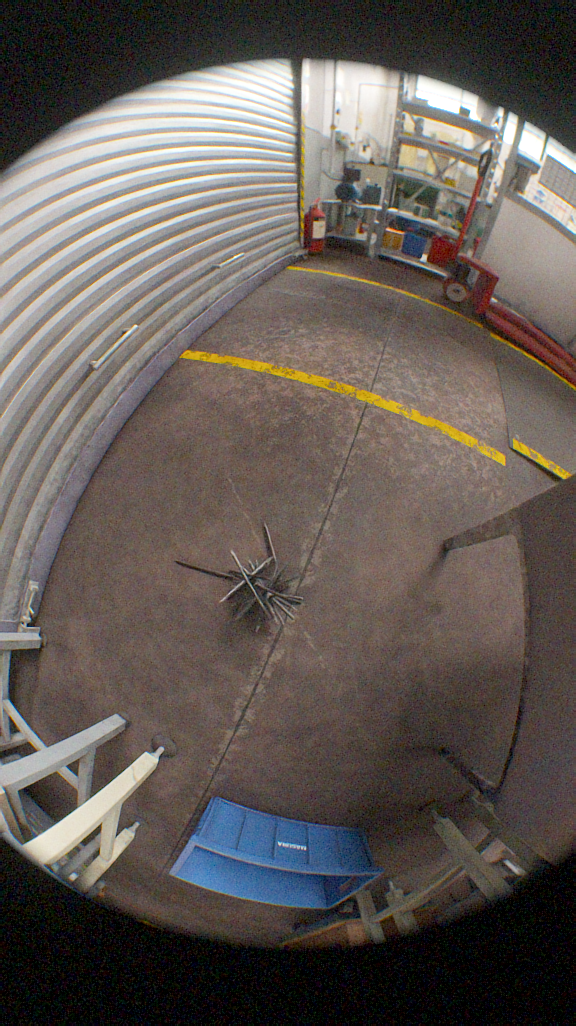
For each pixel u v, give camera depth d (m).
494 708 0.449
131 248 0.393
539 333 1.066
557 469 0.702
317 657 0.539
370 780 0.399
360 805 0.360
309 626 0.565
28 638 0.418
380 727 0.466
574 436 0.762
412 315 1.030
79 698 0.444
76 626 0.530
